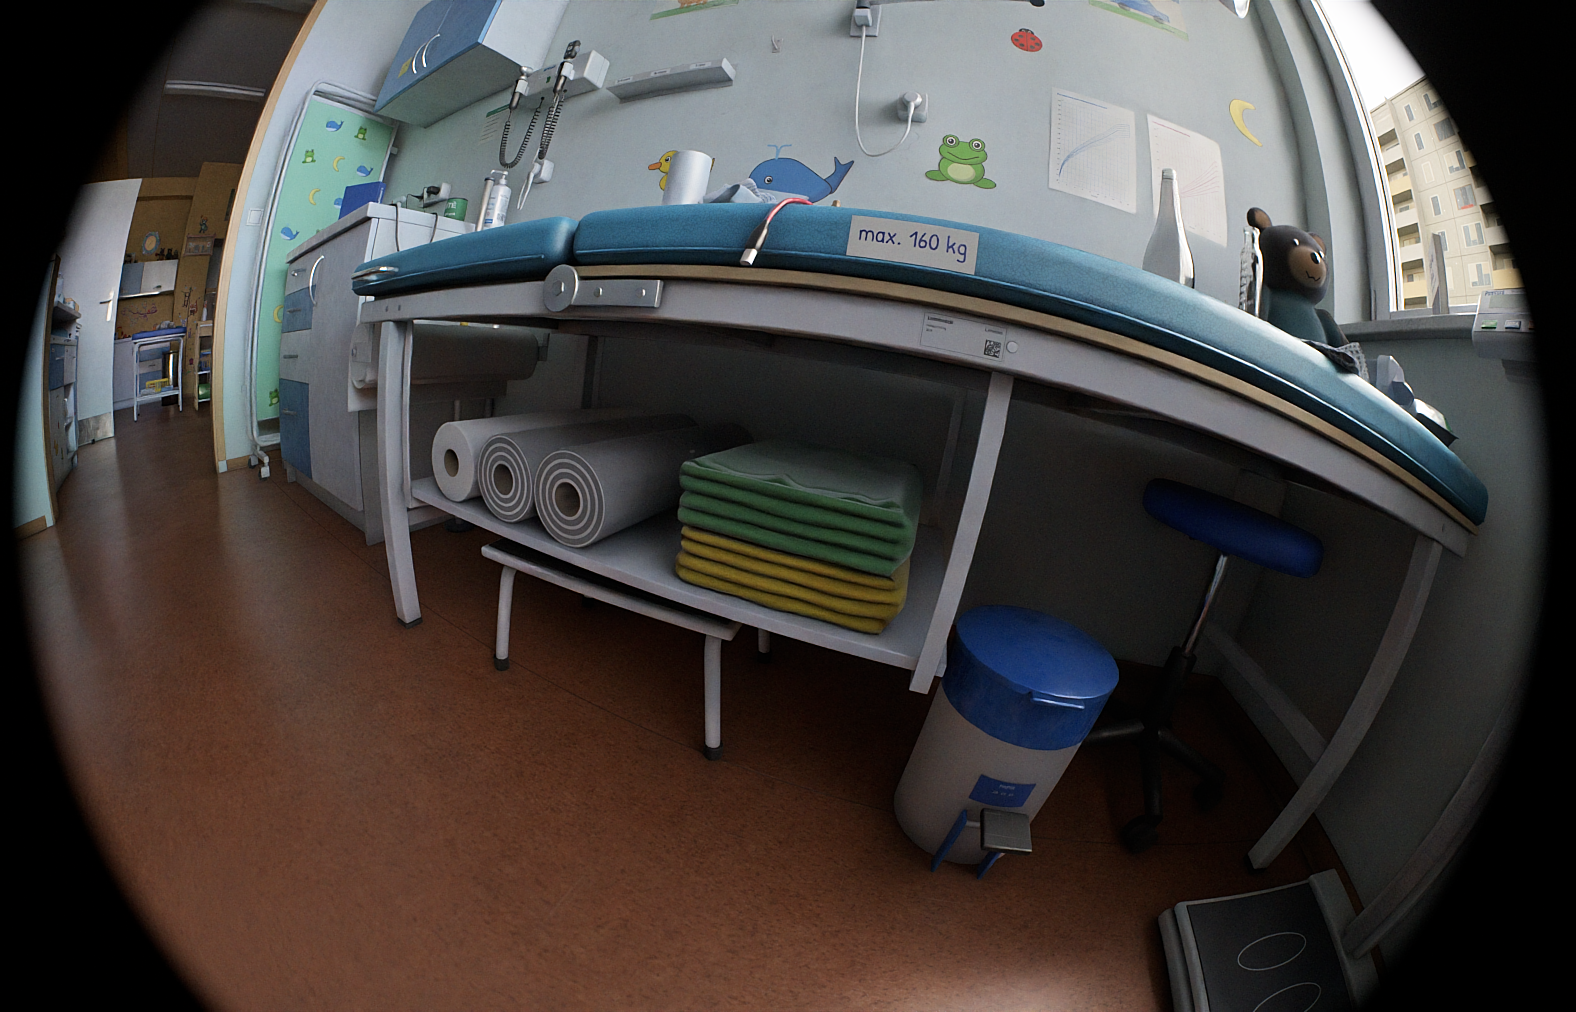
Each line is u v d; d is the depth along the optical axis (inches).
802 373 40.20
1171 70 21.59
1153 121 24.54
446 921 10.54
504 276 19.20
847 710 30.48
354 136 40.02
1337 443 9.42
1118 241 29.35
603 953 11.90
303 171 34.07
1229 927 8.73
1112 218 28.98
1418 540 8.09
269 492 41.00
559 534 22.19
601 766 22.00
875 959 13.26
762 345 35.51
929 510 39.44
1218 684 31.94
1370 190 11.50
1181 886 14.00
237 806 8.58
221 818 7.24
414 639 27.09
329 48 27.51
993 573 38.81
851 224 13.10
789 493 18.21
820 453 28.46
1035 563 37.48
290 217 35.88
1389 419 7.38
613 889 15.06
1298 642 22.35
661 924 13.93
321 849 10.15
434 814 15.35
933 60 29.60
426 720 20.78
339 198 43.66
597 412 35.81
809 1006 11.00
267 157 30.06
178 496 29.33
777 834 19.85
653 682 30.11
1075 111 27.07
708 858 17.83
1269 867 12.35
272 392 43.45
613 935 12.85
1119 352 12.26
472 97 42.57
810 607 19.40
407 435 24.37
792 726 28.21
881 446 39.54
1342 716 14.53
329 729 16.65
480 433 24.31
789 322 15.17
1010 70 27.75
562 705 25.81
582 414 33.88
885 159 33.71
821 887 16.97
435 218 34.66
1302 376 9.10
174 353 72.74
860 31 30.11
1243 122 20.17
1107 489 34.28
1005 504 37.35
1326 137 13.48
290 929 5.57
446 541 42.86
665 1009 10.10
